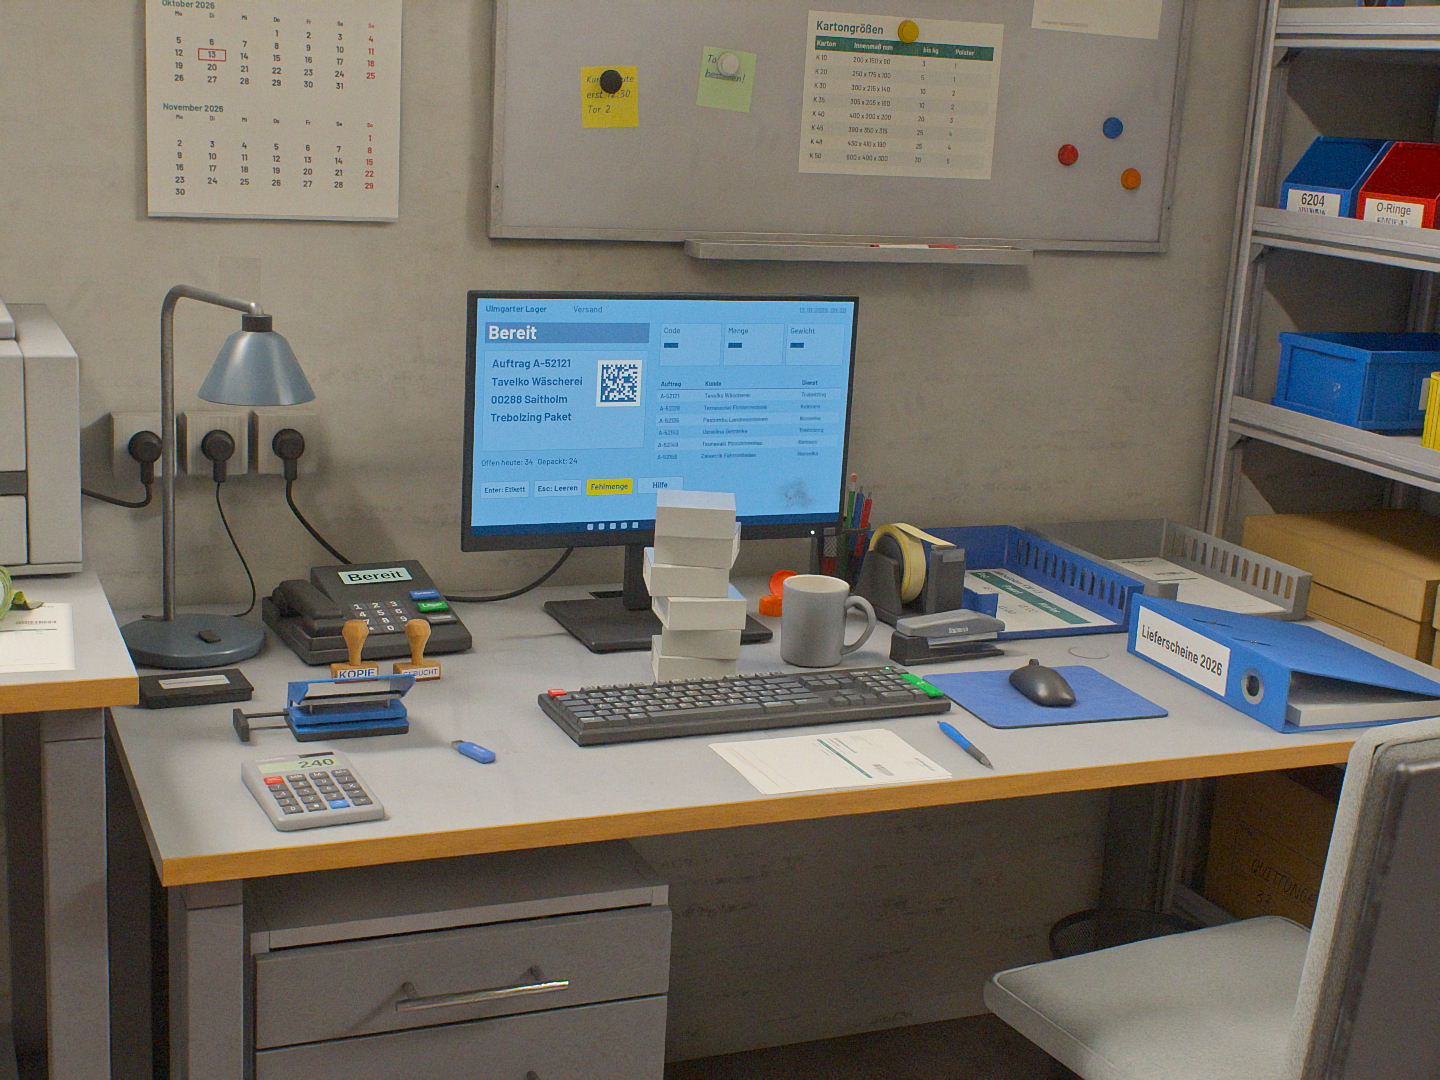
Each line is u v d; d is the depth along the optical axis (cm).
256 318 205.0
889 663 237.0
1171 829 311.2
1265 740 216.5
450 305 248.6
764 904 288.5
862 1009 299.9
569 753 199.6
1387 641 269.2
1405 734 171.8
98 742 168.8
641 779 193.5
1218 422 295.4
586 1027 196.5
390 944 186.1
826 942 294.4
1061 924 275.3
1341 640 251.4
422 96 241.0
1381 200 265.3
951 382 279.8
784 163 260.3
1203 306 293.7
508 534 235.7
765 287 265.0
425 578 241.2
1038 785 202.5
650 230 254.6
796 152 260.6
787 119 259.0
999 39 268.3
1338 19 268.0
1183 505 301.0
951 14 264.6
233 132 232.4
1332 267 301.4
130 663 168.7
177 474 240.2
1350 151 287.3
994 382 282.6
